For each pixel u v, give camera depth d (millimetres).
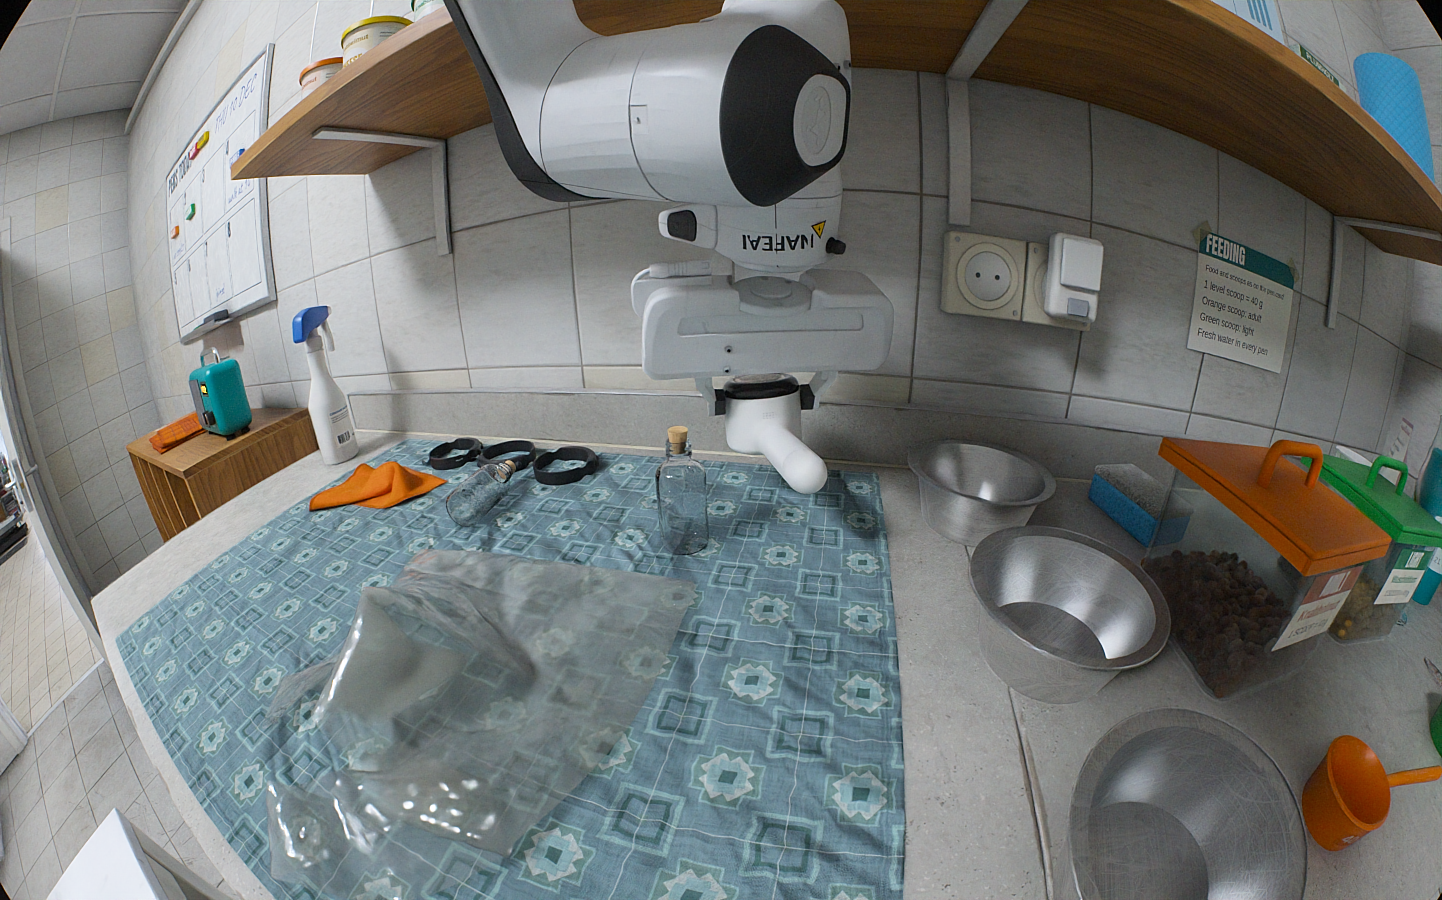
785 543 390
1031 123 344
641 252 504
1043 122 339
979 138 368
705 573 356
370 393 668
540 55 164
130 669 164
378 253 576
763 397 390
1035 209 384
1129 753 139
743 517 429
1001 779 181
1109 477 391
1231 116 185
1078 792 122
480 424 634
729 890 147
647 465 537
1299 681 151
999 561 288
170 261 731
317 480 521
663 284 323
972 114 359
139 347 1039
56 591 913
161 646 201
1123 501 368
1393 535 103
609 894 143
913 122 380
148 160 608
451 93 338
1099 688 204
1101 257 327
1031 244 378
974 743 204
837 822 175
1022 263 388
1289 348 320
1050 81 291
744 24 141
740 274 492
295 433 736
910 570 349
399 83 277
